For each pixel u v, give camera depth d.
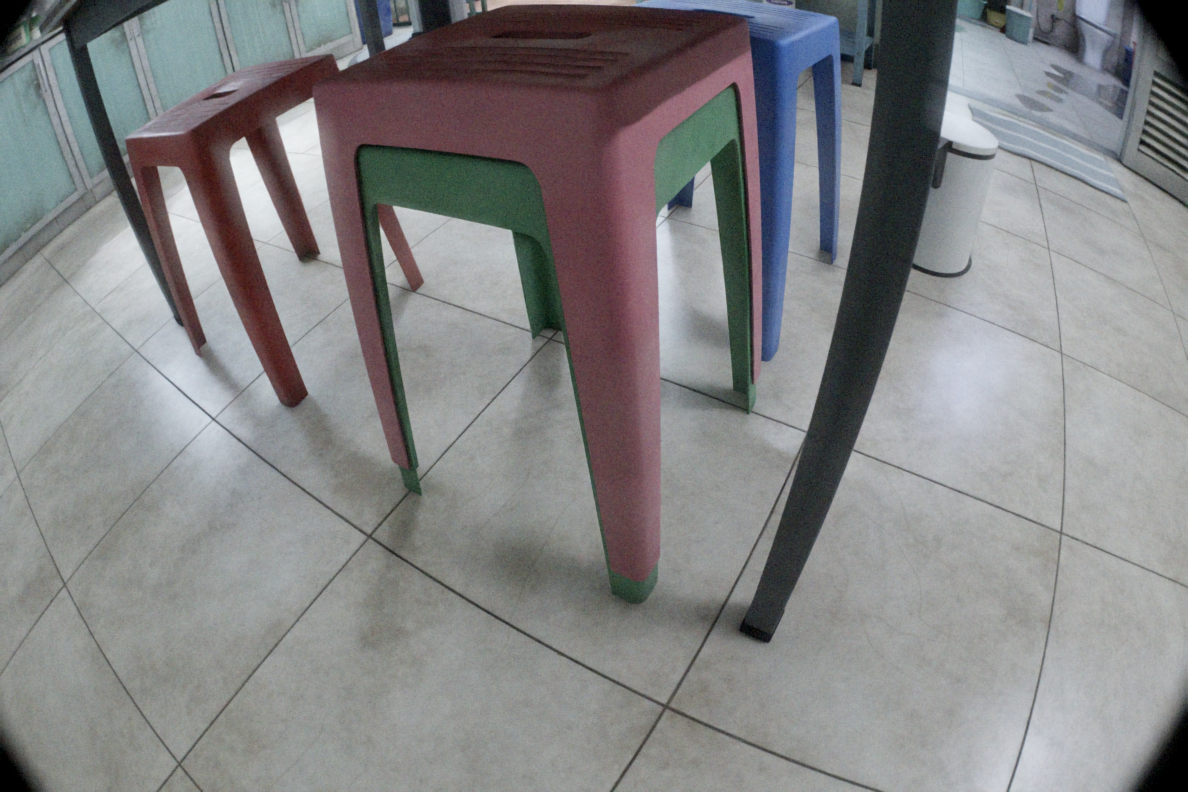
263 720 0.545
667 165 0.402
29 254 1.587
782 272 0.795
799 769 0.487
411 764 0.519
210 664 0.590
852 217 1.144
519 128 0.346
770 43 0.590
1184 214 1.258
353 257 0.514
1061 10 3.049
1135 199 1.287
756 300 0.672
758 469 0.744
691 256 1.067
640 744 0.528
